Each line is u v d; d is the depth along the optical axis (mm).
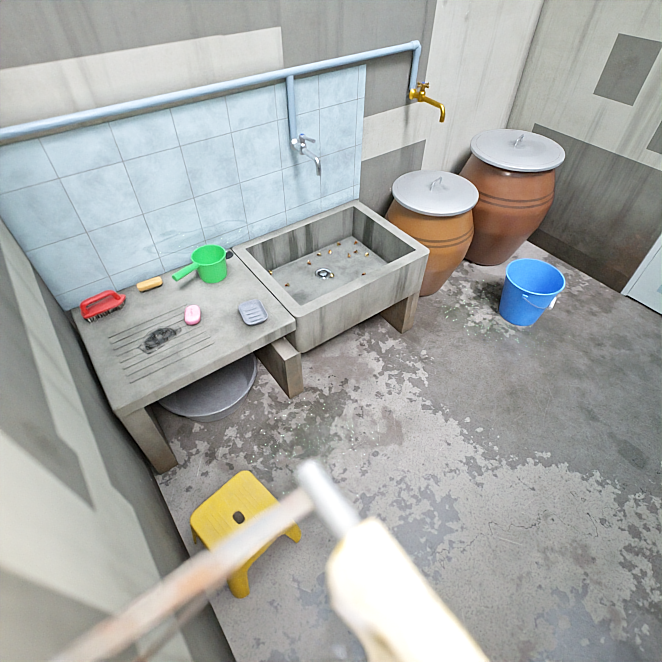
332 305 1641
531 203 2170
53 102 1191
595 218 2352
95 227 1460
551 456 1739
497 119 2454
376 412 1882
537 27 2172
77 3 1097
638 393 1953
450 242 2032
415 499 1617
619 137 2086
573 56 2096
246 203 1768
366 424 1840
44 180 1285
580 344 2159
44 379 793
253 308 1582
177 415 1870
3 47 1065
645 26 1824
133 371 1386
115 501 839
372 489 1644
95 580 527
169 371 1389
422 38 1801
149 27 1218
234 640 1317
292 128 1654
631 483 1661
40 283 1380
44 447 598
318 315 1626
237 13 1329
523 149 2148
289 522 409
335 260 2086
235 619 1354
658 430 1822
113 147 1343
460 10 1831
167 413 1877
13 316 812
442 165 2409
